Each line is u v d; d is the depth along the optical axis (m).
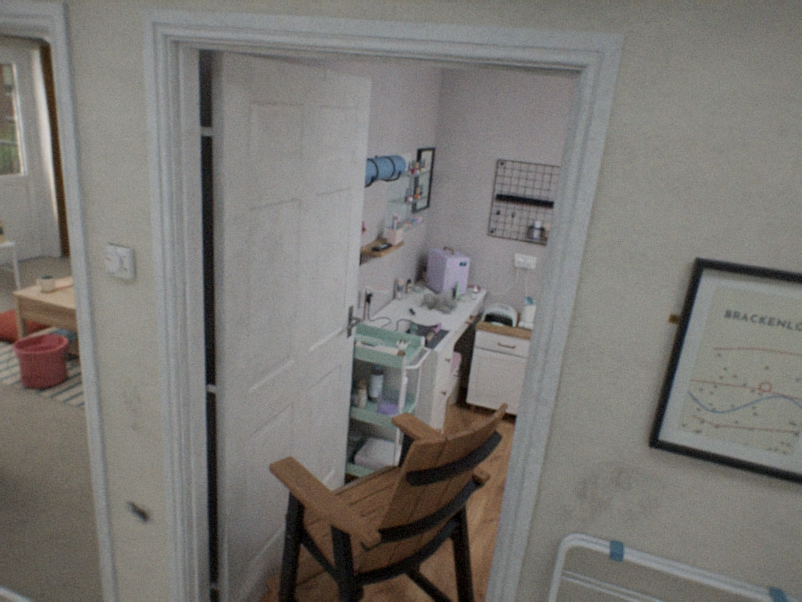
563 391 1.251
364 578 1.841
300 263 2.071
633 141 1.073
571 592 1.381
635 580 1.317
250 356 1.897
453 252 3.780
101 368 1.705
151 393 1.665
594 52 1.046
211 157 1.752
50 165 5.880
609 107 1.055
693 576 1.223
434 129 3.809
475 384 3.782
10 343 4.222
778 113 0.987
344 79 2.106
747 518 1.193
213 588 2.227
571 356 1.224
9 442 3.117
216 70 1.508
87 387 1.731
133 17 1.350
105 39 1.392
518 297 3.966
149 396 1.671
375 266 3.258
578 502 1.311
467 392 4.175
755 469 1.131
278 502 2.284
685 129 1.040
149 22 1.321
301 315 2.155
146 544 1.857
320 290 2.262
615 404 1.220
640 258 1.125
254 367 1.927
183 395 1.634
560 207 1.148
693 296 1.083
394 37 1.149
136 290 1.577
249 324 1.855
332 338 2.451
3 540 2.470
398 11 1.149
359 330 3.003
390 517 1.727
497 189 3.814
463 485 1.954
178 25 1.307
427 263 4.119
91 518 2.642
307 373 2.296
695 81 1.014
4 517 2.596
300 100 1.863
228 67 1.514
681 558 1.265
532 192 3.727
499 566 1.412
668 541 1.264
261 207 1.785
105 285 1.610
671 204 1.080
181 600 1.851
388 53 1.177
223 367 1.774
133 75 1.394
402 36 1.143
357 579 1.831
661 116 1.047
